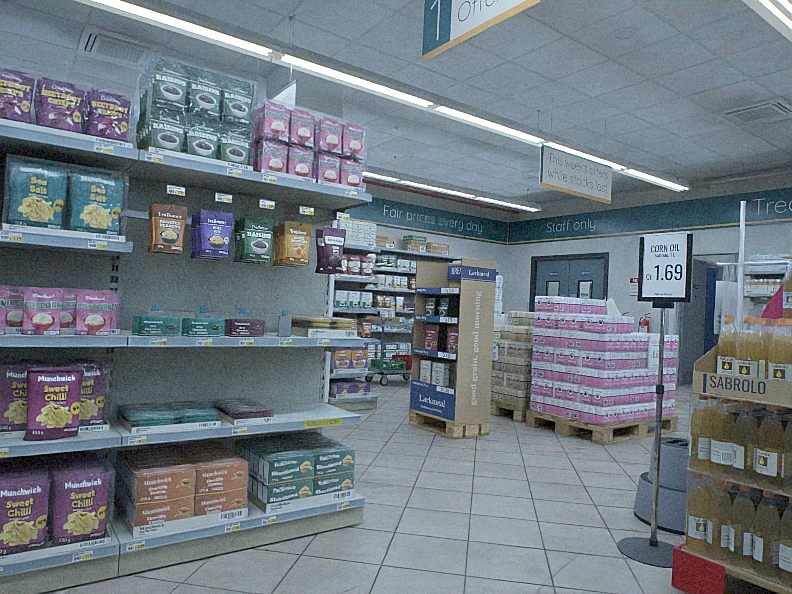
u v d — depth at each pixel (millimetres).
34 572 1833
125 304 2384
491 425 5007
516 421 5237
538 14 3986
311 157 2524
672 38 4223
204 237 2299
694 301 8964
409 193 10030
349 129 2659
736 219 7949
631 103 5555
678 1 3726
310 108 5085
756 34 4092
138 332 2091
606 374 4490
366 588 2008
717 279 10188
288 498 2392
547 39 4346
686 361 8779
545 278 10766
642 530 2681
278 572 2093
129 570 2005
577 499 3095
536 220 10934
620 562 2318
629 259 9293
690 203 8498
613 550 2436
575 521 2761
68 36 4672
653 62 4640
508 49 4547
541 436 4654
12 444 1858
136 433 2093
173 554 2096
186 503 2143
